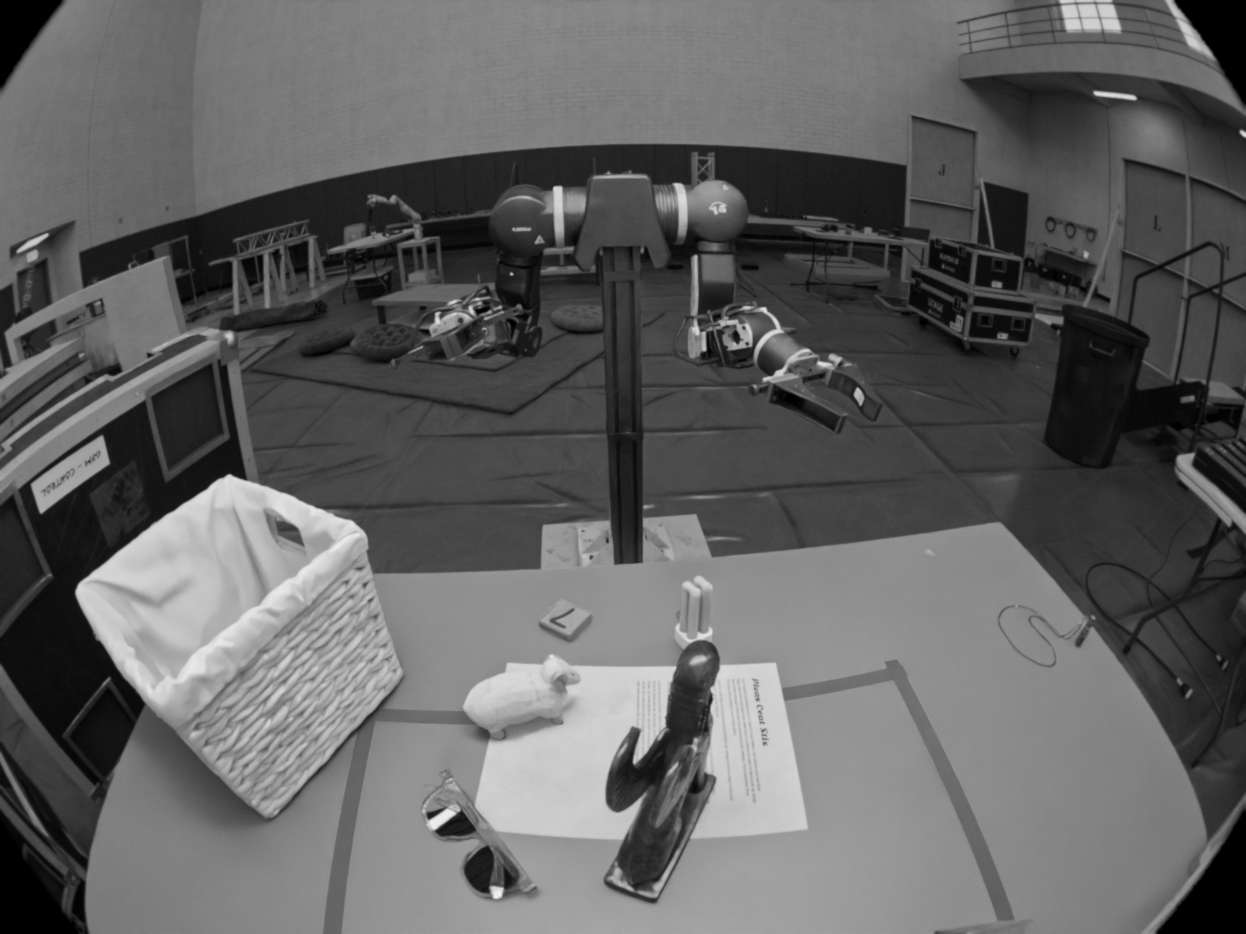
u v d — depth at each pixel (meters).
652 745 0.361
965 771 0.423
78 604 0.541
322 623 0.442
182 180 8.782
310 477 2.533
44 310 2.480
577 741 0.509
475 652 0.617
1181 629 1.244
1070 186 8.398
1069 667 0.504
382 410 3.247
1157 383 3.744
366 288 6.580
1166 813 0.255
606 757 0.491
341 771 0.456
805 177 10.117
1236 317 2.633
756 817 0.422
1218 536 1.626
